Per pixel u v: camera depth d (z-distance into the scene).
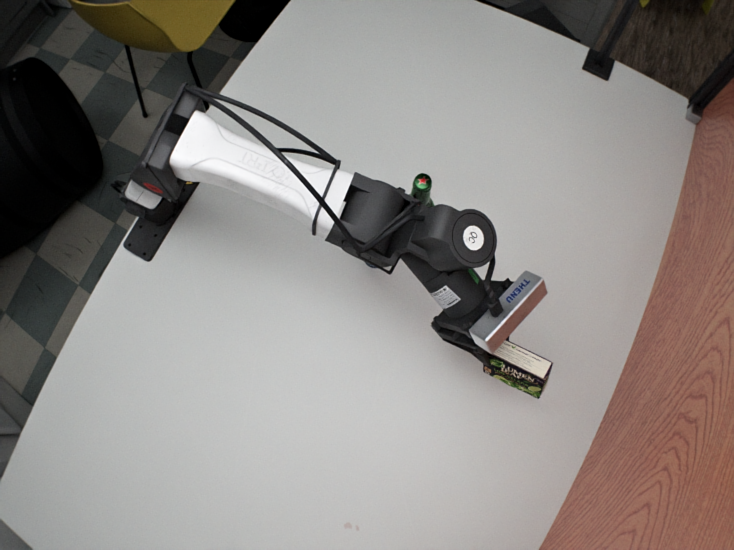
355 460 0.751
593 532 0.560
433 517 0.719
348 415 0.770
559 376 0.756
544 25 1.432
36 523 0.757
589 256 0.801
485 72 0.907
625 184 0.827
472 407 0.757
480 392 0.762
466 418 0.753
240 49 2.084
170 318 0.835
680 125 0.849
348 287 0.822
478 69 0.910
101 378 0.818
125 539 0.742
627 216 0.812
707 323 0.537
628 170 0.834
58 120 1.699
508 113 0.881
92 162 1.894
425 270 0.522
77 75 2.156
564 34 1.418
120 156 1.997
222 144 0.472
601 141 0.852
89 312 0.851
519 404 0.751
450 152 0.869
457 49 0.926
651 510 0.461
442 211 0.448
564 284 0.793
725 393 0.434
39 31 2.293
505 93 0.892
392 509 0.727
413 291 0.811
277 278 0.836
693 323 0.576
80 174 1.625
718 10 1.974
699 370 0.509
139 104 2.060
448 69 0.915
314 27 0.969
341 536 0.722
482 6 0.952
